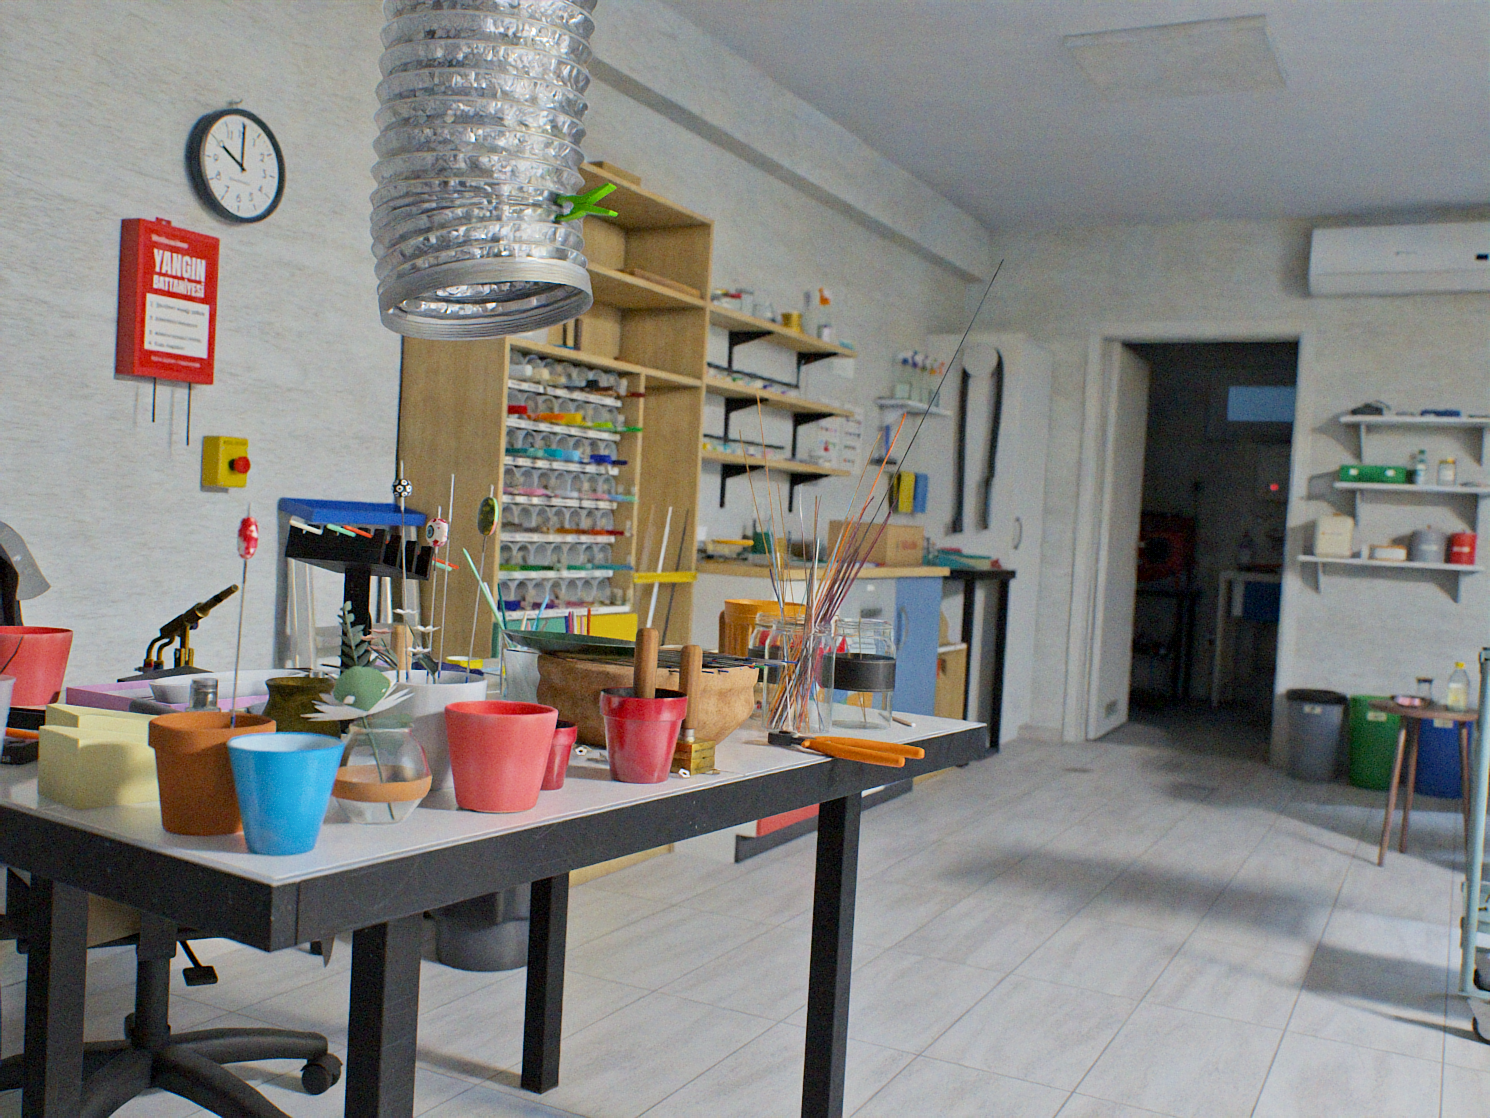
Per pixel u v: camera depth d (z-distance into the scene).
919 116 5.346
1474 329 6.262
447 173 1.425
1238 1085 2.715
